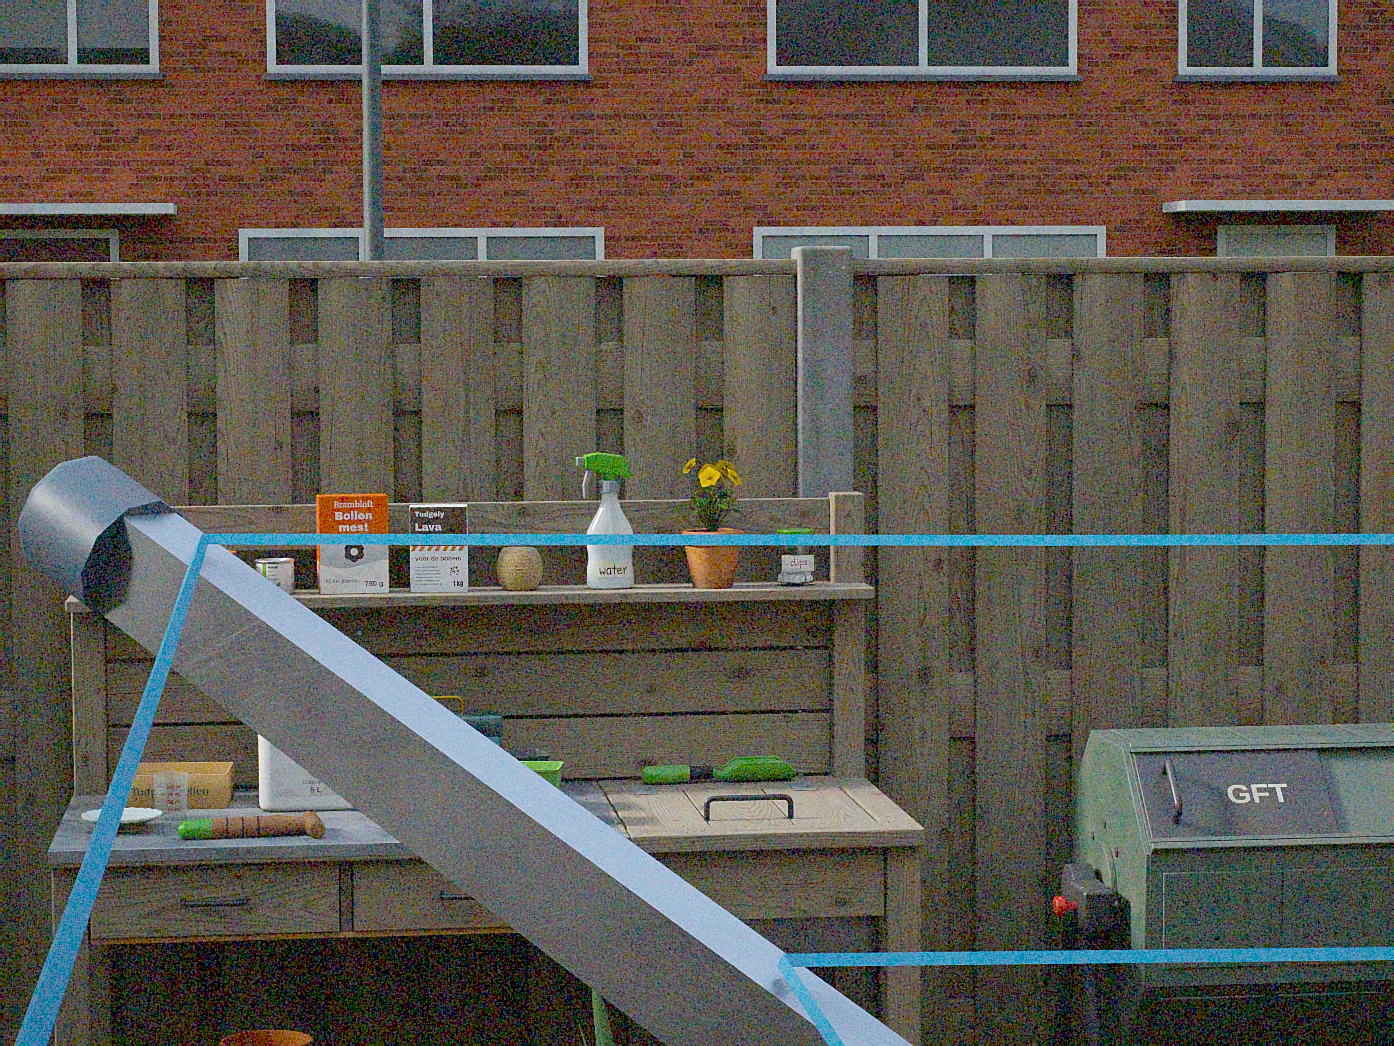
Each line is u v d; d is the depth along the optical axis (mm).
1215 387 5975
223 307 5754
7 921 5816
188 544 810
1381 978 5368
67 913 345
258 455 5779
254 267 5749
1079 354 5941
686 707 5826
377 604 5611
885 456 5912
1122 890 5456
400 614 5754
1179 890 5312
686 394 5861
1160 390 5980
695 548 5694
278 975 5848
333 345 5781
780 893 5296
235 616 788
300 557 5832
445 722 764
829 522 5835
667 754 5828
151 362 5746
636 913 715
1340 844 5334
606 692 5807
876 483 5946
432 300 5796
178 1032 5834
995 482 5939
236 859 5148
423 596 5620
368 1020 5873
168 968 5824
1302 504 6009
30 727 5766
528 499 5841
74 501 817
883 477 5914
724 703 5833
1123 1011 5461
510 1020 5920
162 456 5760
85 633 5654
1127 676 5993
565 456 5843
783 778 5794
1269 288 5974
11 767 5798
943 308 5905
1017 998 6011
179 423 5759
